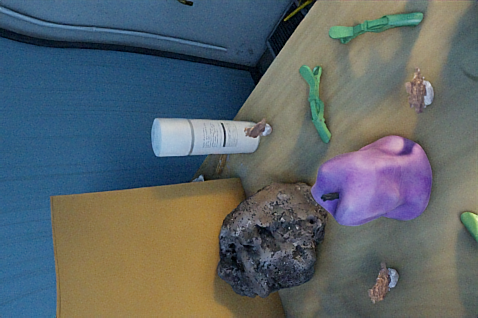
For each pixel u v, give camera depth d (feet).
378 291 0.899
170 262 1.397
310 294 1.367
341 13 1.135
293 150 1.431
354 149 1.124
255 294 1.323
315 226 1.198
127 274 1.269
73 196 1.328
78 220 1.283
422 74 0.862
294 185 1.302
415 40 0.867
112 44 4.476
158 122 1.370
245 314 1.434
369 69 1.046
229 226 1.244
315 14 1.262
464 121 0.755
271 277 1.219
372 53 1.028
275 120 1.548
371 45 1.028
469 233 0.757
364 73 1.067
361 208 0.716
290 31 5.130
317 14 1.252
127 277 1.262
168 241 1.447
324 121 1.251
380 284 0.906
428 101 0.821
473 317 0.782
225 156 2.040
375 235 1.054
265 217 1.204
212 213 1.657
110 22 4.226
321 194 0.832
